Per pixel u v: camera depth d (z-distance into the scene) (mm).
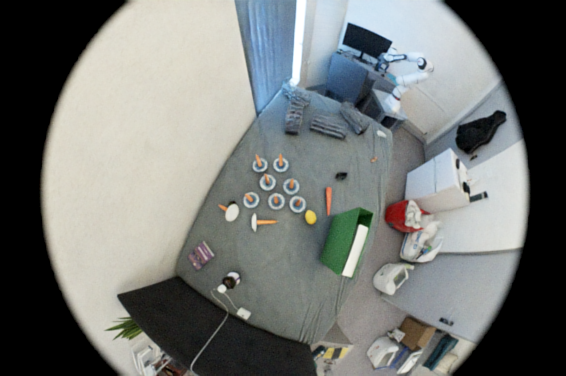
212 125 691
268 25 559
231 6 253
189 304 565
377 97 1158
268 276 744
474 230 526
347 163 932
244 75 680
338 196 872
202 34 283
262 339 573
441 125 1275
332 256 610
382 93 1190
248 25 455
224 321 596
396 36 706
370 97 1307
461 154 878
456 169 746
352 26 847
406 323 978
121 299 244
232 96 707
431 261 978
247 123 1028
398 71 1135
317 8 677
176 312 439
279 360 428
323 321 659
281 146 958
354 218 543
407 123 1769
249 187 878
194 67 373
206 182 881
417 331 720
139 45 120
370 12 594
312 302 700
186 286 705
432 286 704
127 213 353
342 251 531
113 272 265
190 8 147
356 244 505
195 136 611
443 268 740
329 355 646
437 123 1313
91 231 173
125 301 253
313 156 941
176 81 344
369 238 802
